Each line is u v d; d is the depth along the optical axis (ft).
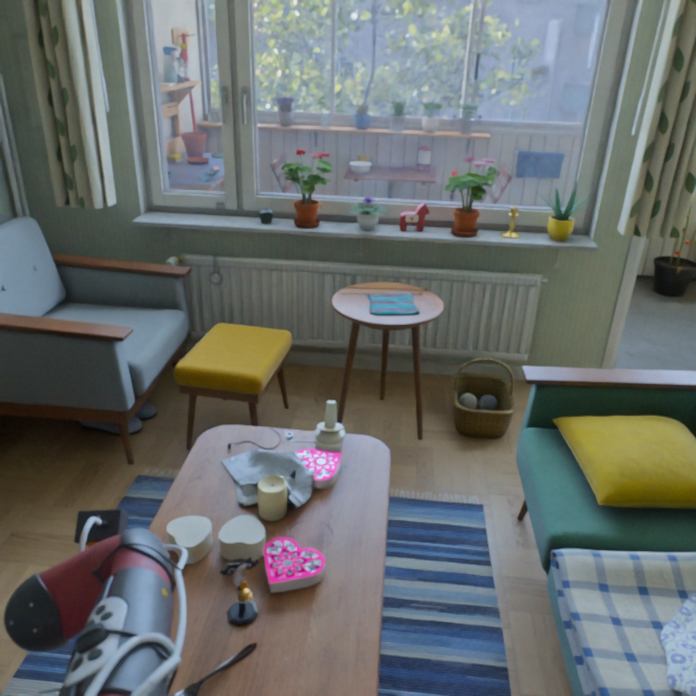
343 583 4.343
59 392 7.536
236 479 5.278
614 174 8.943
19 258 8.311
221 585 4.295
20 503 7.410
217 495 5.127
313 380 10.264
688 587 4.529
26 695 5.275
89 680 1.757
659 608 4.392
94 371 7.359
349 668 3.761
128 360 7.733
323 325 10.106
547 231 9.647
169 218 9.686
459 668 5.625
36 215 10.027
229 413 9.299
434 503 7.620
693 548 5.153
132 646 1.870
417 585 6.464
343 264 9.641
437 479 8.055
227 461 5.520
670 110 7.796
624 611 4.359
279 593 4.249
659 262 14.354
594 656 4.015
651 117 7.882
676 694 3.774
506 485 7.989
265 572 4.401
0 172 9.438
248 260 9.745
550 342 10.162
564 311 9.909
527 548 7.006
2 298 7.893
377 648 3.890
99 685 1.701
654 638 4.169
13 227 8.341
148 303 9.303
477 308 9.753
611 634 4.173
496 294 9.598
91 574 2.458
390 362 10.566
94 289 9.284
